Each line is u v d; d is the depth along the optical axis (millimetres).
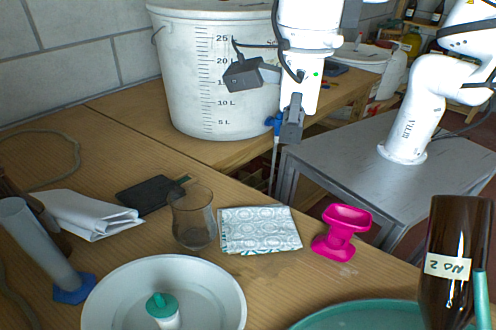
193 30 689
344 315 520
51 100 1048
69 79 1054
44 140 920
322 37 397
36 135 941
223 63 745
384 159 853
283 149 885
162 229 670
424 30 2889
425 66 677
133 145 909
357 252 634
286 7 381
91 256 607
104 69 1127
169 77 833
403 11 2779
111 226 589
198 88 806
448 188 764
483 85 602
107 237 646
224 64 747
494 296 1444
